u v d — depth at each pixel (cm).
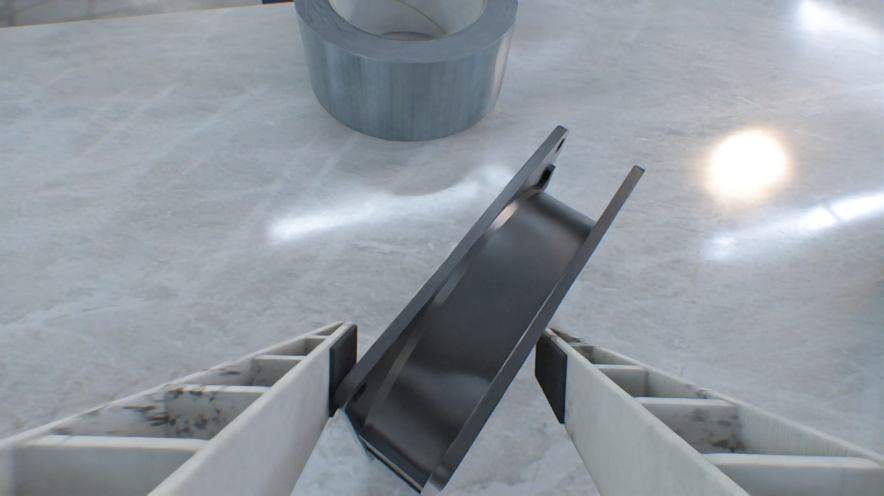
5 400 16.1
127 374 16.8
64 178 21.2
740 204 23.3
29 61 25.0
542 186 12.9
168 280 18.9
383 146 23.6
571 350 8.4
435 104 22.0
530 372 18.0
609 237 21.6
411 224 21.2
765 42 31.1
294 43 27.4
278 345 8.1
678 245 21.7
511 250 10.0
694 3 33.0
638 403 5.7
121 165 21.8
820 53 30.9
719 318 19.8
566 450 16.5
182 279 19.0
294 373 6.5
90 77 24.7
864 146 26.3
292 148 23.1
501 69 23.7
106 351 17.2
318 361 7.6
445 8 26.7
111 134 22.7
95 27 26.9
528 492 15.7
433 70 20.3
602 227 10.4
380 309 18.9
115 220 20.2
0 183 20.8
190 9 145.3
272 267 19.5
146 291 18.6
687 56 29.6
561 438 16.7
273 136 23.4
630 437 5.5
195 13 28.3
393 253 20.3
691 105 27.1
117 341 17.4
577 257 10.0
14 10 138.9
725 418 5.8
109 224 20.1
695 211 22.8
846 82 29.4
